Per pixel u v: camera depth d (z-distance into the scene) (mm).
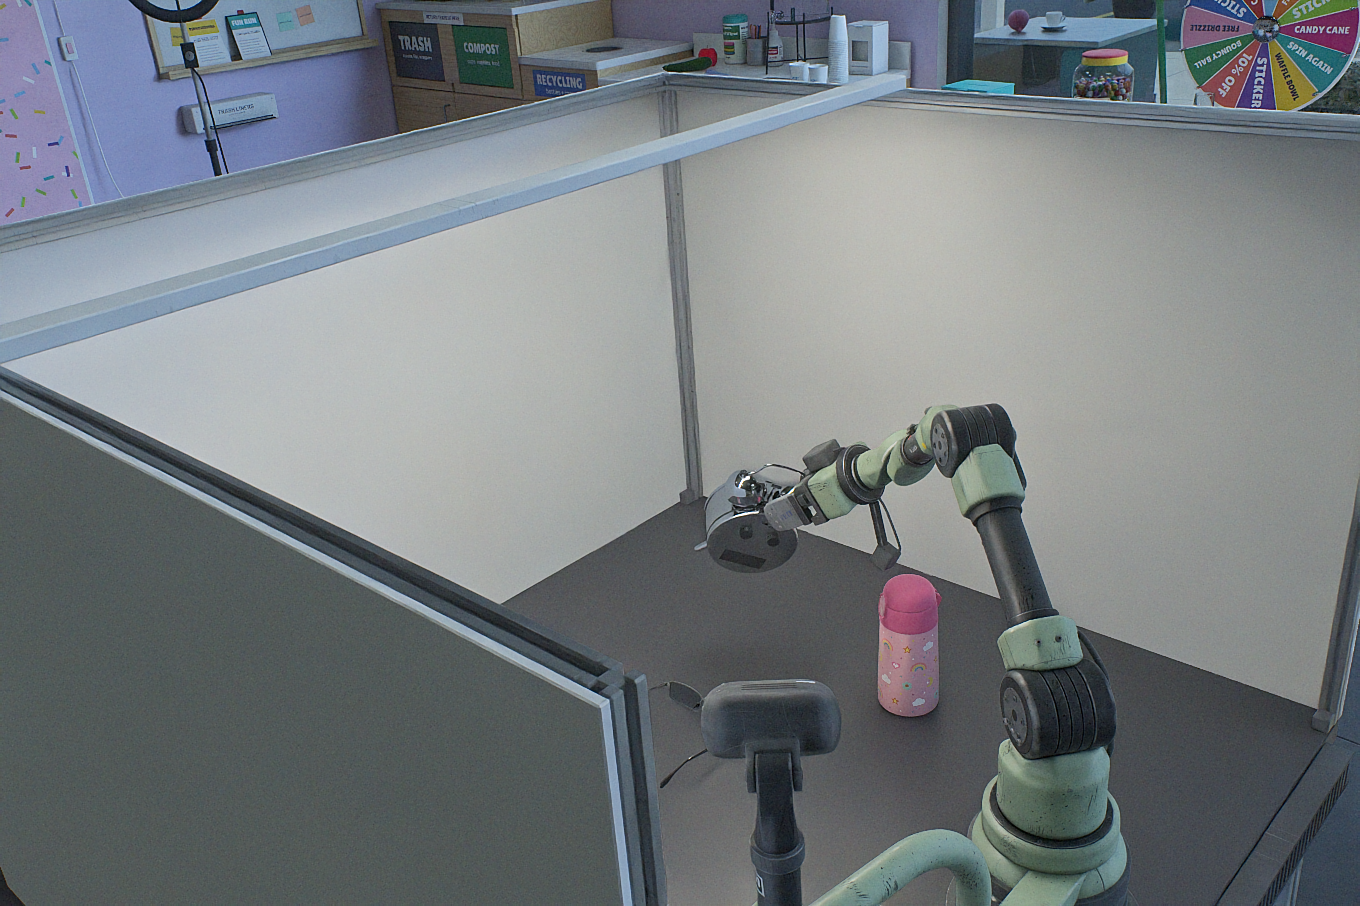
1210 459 1470
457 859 589
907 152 1592
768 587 1821
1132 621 1621
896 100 1558
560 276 1761
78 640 873
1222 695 1530
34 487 814
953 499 1744
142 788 899
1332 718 1454
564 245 1752
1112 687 1557
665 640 1715
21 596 928
